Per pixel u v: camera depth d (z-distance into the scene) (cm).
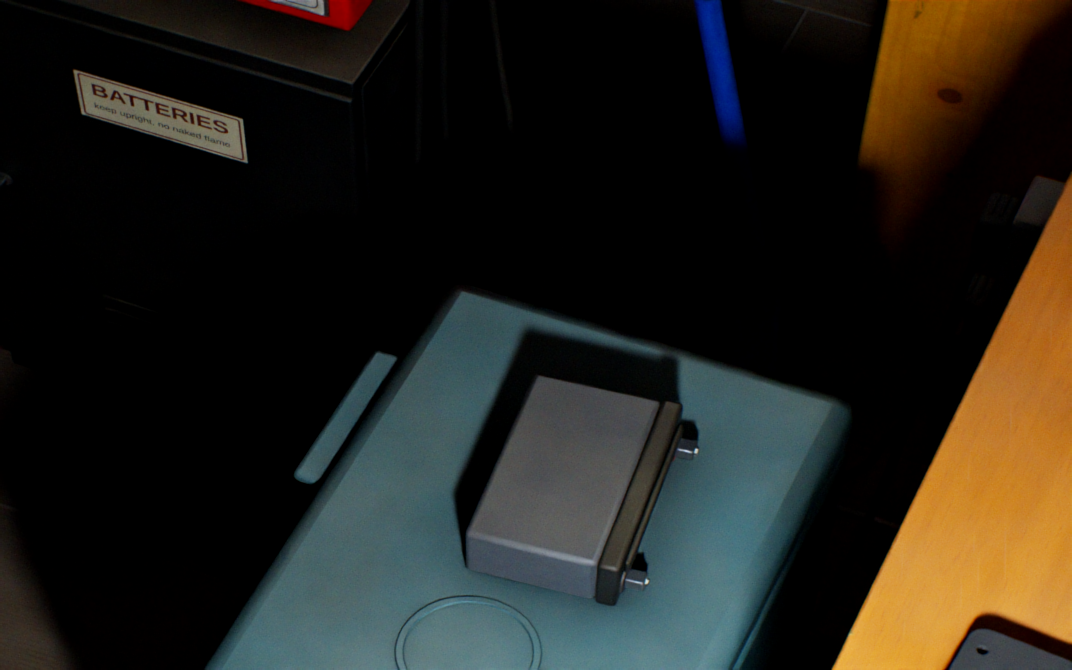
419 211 228.9
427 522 181.9
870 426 269.1
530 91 257.6
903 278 267.4
